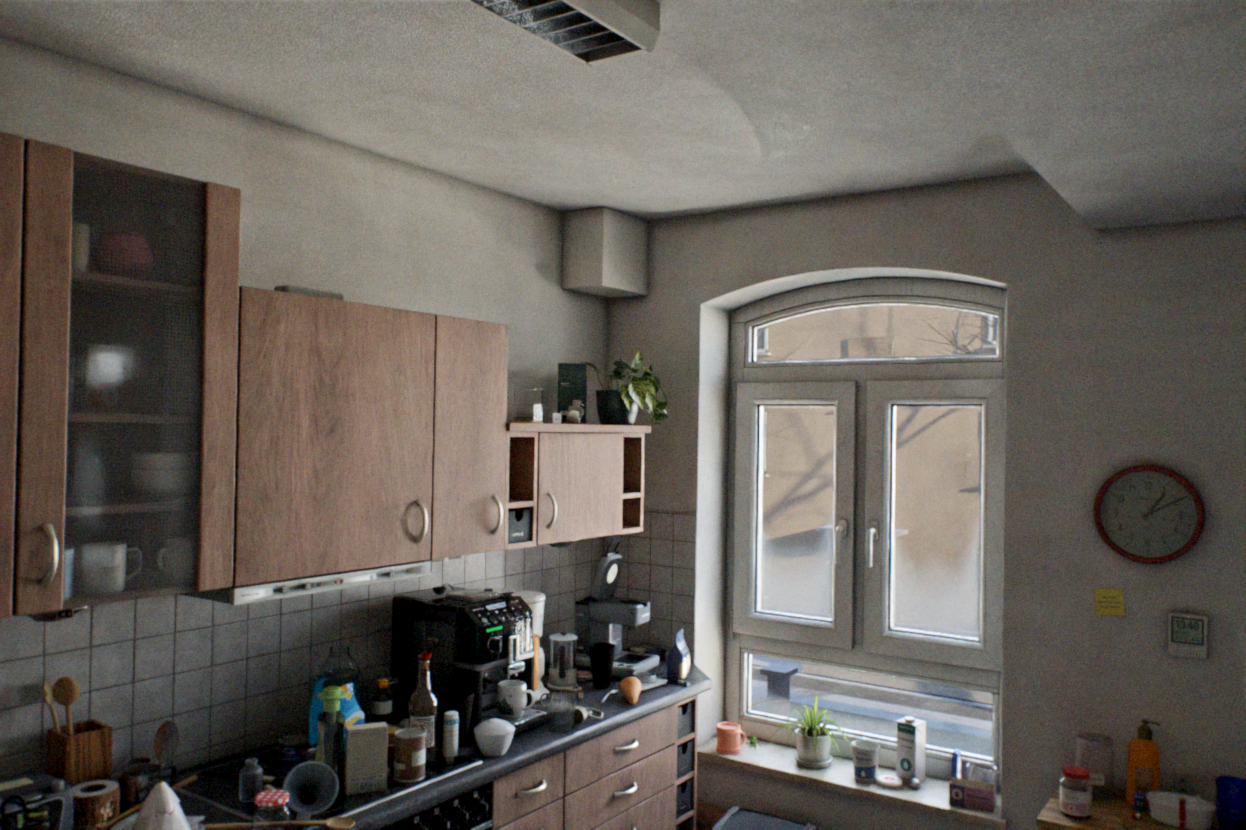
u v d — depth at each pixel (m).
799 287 3.706
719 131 2.675
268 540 2.258
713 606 3.792
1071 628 2.950
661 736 3.206
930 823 3.175
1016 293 3.059
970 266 3.140
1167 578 2.811
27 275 1.830
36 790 1.949
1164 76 1.673
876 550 3.508
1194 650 2.752
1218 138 2.013
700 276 3.701
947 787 3.304
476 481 2.826
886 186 3.240
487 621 2.765
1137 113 1.865
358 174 2.897
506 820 2.581
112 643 2.301
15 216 1.812
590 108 2.501
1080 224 2.959
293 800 2.142
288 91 2.414
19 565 1.822
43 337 1.853
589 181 3.239
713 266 3.671
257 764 2.492
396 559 2.578
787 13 1.915
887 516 3.500
